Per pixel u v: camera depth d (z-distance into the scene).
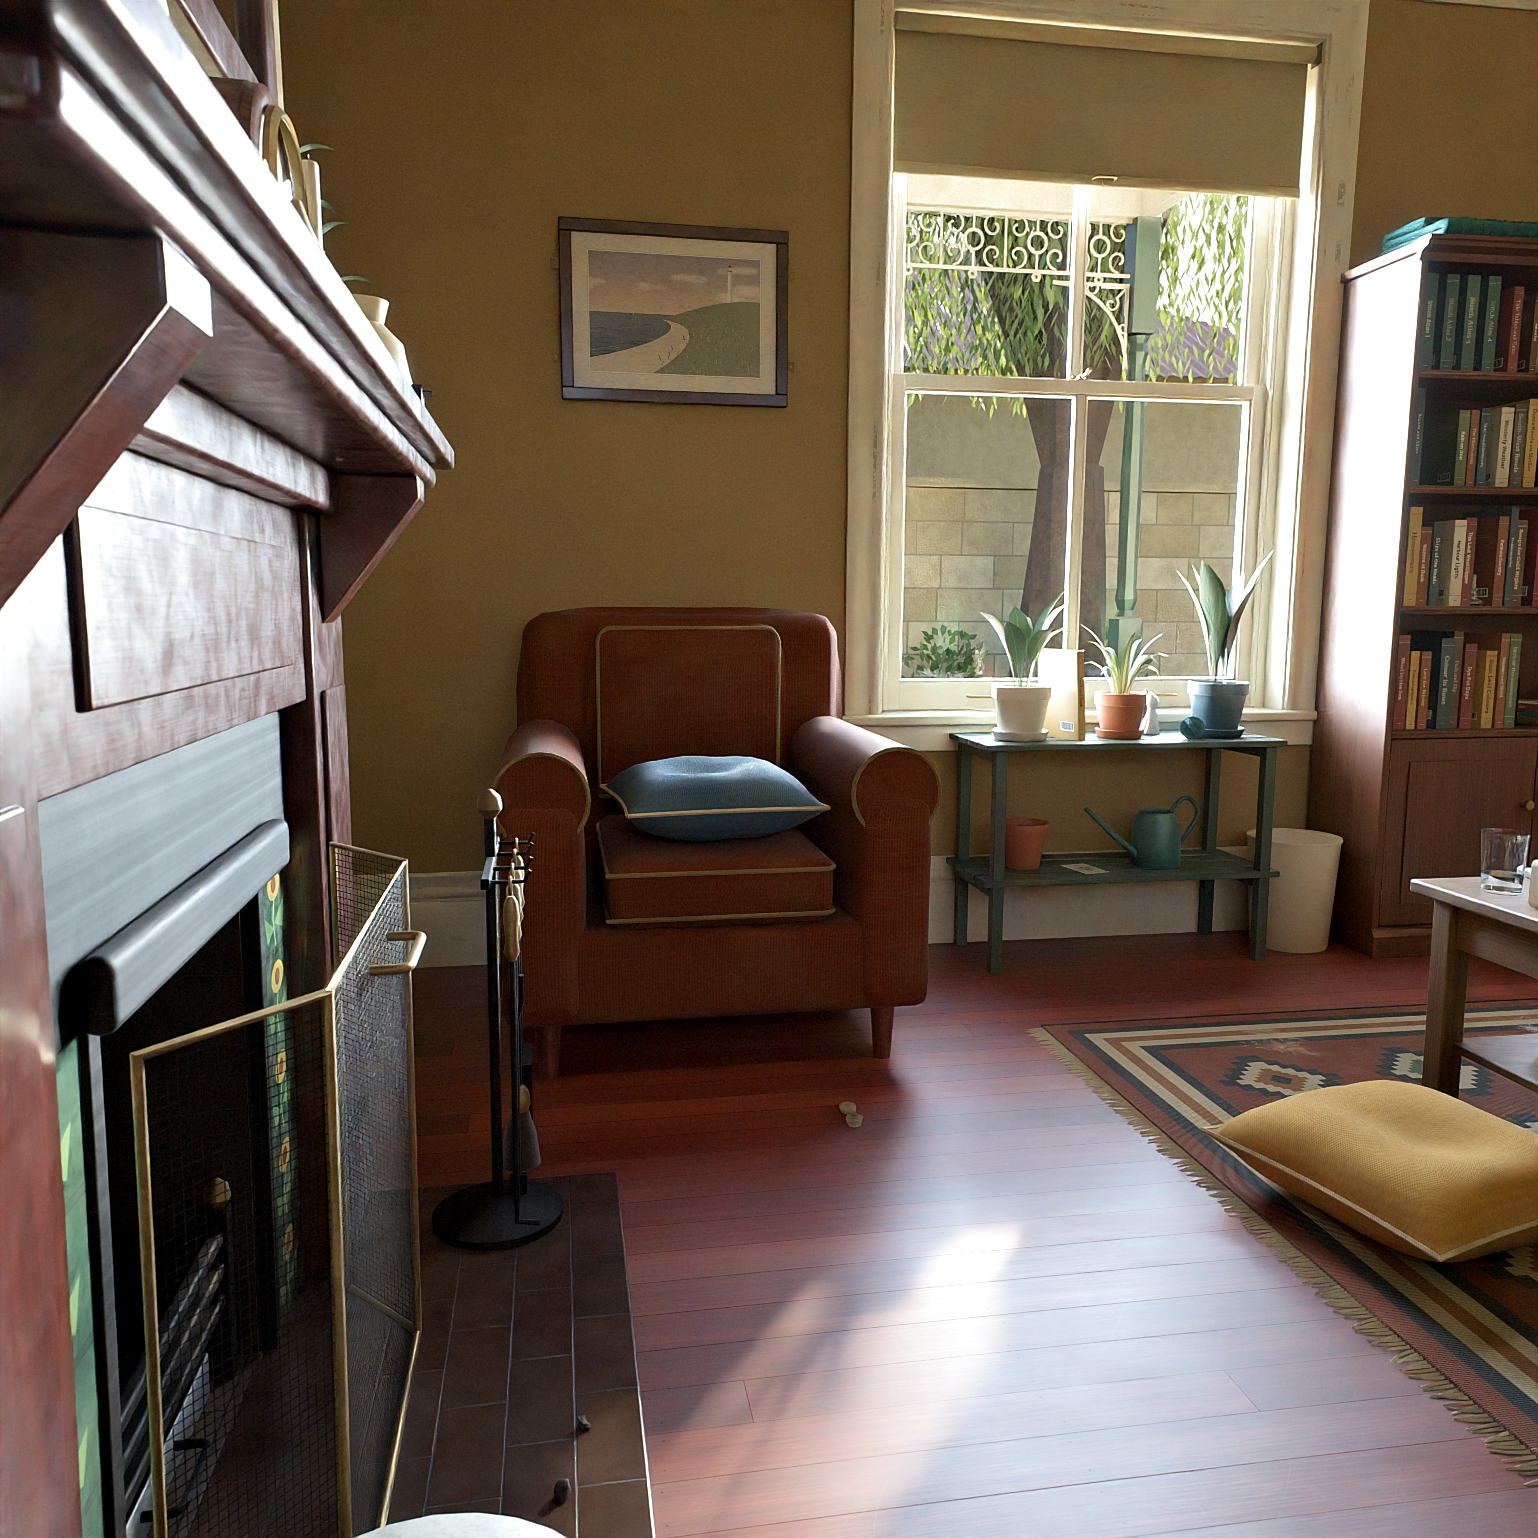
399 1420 1.357
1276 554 3.463
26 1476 0.698
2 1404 0.669
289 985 1.609
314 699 1.582
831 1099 2.279
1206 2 3.146
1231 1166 2.009
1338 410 3.326
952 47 3.103
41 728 0.770
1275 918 3.275
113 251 0.573
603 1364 1.469
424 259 2.899
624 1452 1.319
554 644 2.854
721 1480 1.295
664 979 2.324
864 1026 2.674
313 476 1.447
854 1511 1.253
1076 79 3.169
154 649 0.962
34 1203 0.709
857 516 3.144
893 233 3.177
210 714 1.141
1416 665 3.185
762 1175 1.976
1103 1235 1.798
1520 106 3.348
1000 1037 2.612
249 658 1.257
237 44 1.469
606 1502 1.247
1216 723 3.149
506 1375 1.448
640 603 3.092
